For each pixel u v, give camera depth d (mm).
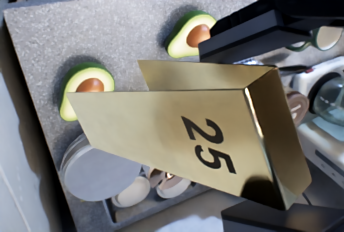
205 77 135
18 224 341
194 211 782
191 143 112
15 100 505
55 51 464
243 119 87
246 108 84
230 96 86
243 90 82
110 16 479
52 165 769
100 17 472
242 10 99
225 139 97
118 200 637
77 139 523
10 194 349
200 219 761
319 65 760
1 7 602
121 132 157
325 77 749
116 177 540
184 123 110
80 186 512
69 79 445
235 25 101
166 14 522
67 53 474
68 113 468
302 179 96
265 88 86
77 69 449
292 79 763
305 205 97
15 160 402
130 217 668
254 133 86
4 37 551
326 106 811
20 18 422
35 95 480
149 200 699
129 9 488
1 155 343
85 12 459
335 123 787
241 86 112
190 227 742
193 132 108
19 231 338
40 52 454
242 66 106
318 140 738
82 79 454
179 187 669
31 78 465
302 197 810
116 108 148
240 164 97
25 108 582
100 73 463
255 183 95
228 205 795
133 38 514
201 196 824
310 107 778
